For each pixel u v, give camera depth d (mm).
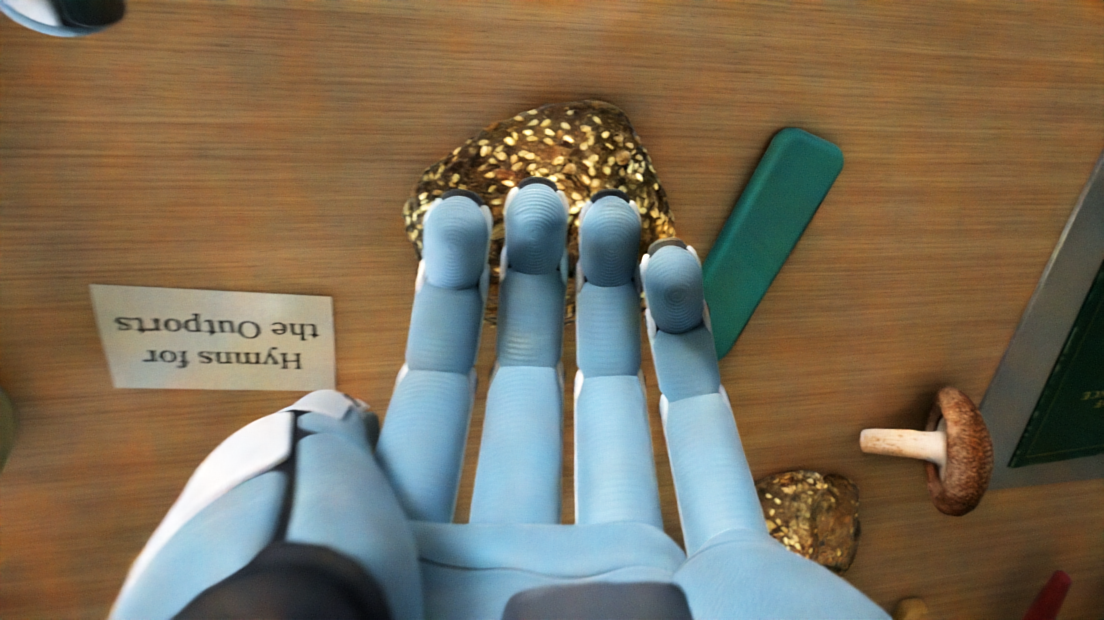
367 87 218
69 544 287
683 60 237
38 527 279
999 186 299
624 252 120
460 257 118
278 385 267
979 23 255
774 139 255
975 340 349
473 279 126
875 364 342
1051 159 298
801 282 302
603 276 125
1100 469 438
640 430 120
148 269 233
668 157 255
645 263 112
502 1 213
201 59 203
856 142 270
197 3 195
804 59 247
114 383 251
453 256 117
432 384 121
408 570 53
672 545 89
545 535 87
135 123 208
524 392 126
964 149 284
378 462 107
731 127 254
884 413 364
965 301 332
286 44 206
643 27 228
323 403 100
